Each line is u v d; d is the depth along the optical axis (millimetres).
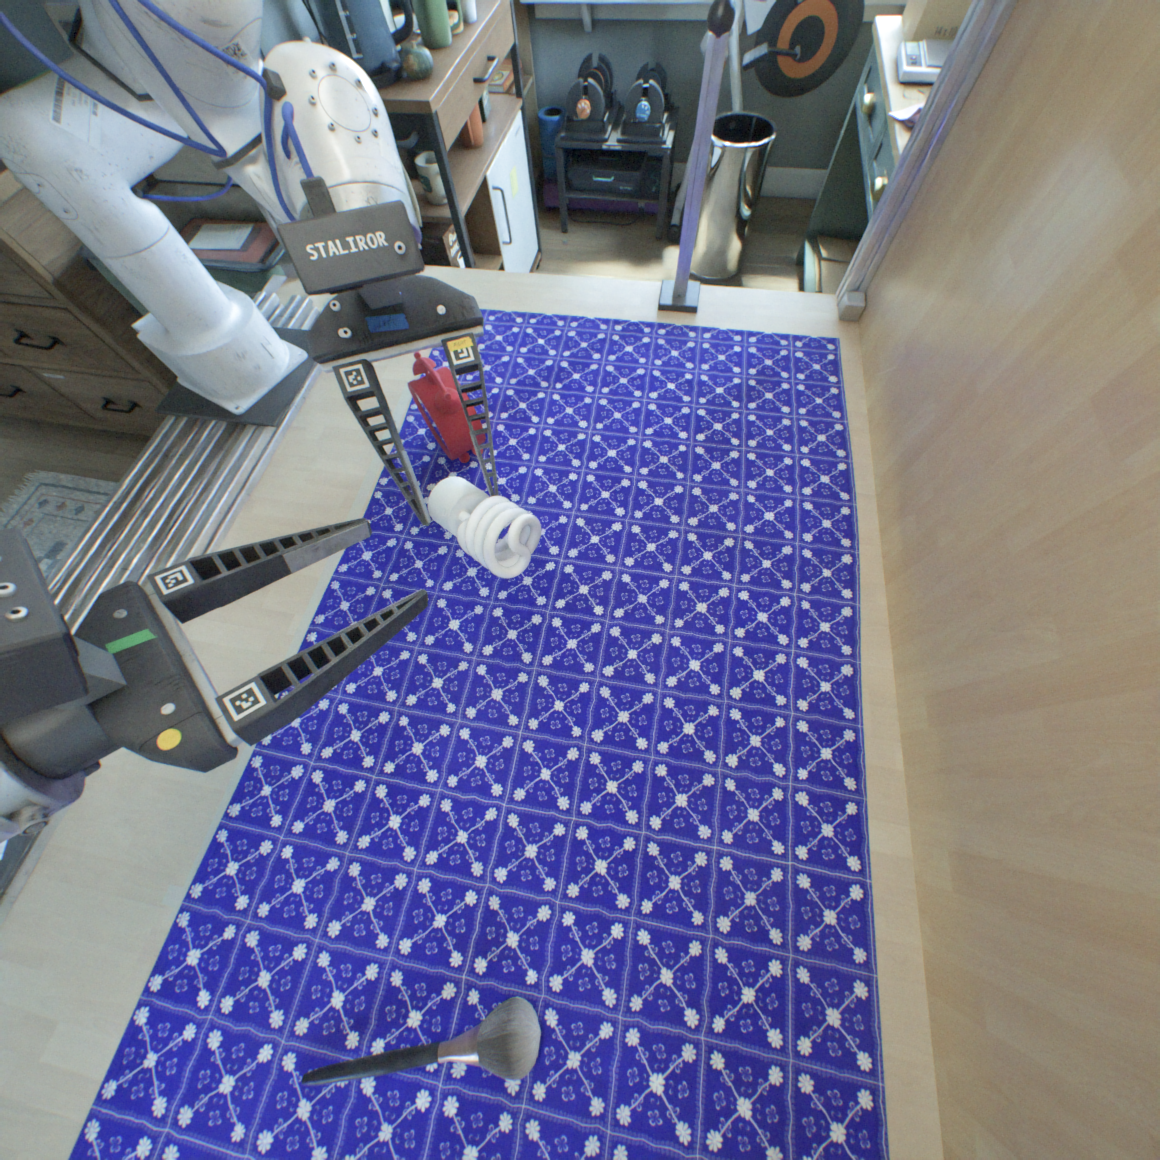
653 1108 337
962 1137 308
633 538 541
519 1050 324
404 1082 349
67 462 1792
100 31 404
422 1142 335
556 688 470
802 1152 324
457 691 473
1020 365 356
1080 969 251
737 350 666
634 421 617
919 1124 328
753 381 639
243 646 506
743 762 433
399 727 460
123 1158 338
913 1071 340
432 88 1112
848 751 433
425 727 459
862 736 438
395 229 248
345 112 286
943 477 430
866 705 451
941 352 462
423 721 462
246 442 596
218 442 603
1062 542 299
